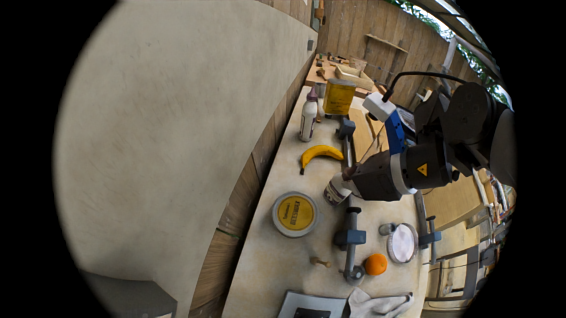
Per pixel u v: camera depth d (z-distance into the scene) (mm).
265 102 291
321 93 713
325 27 1545
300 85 973
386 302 152
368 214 336
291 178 407
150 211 72
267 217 334
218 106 141
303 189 386
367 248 277
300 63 628
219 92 135
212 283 201
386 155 176
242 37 130
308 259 271
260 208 348
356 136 505
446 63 538
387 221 318
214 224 179
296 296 204
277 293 218
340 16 1293
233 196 277
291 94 688
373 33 1313
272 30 199
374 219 325
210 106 128
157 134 73
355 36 1514
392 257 248
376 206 350
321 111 644
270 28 188
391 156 147
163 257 79
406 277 200
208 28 75
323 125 572
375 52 1609
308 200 313
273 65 272
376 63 1769
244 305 192
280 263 265
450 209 666
